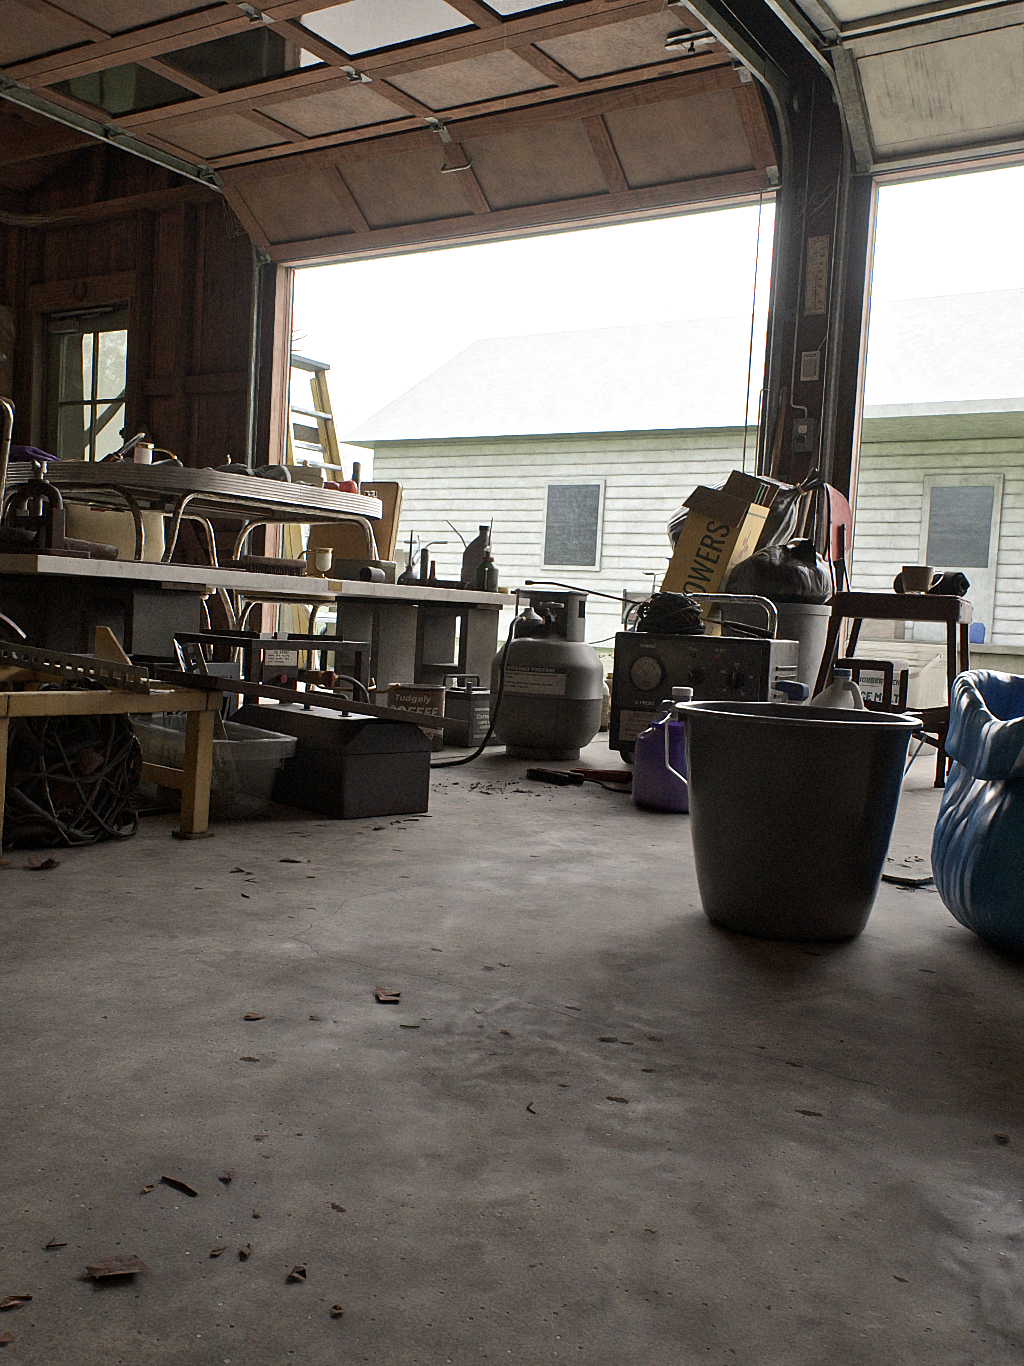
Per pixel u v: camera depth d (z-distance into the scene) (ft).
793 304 16.528
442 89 16.686
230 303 22.496
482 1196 2.713
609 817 8.036
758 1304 2.350
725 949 4.896
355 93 16.978
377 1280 2.357
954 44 14.301
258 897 5.336
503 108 17.079
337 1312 2.245
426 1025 3.803
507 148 17.676
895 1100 3.413
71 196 24.776
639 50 15.264
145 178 23.633
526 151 17.592
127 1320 2.192
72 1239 2.453
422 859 6.340
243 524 21.492
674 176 16.992
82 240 24.623
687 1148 3.019
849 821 4.949
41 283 25.277
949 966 4.841
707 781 5.136
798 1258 2.528
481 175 18.225
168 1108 3.092
